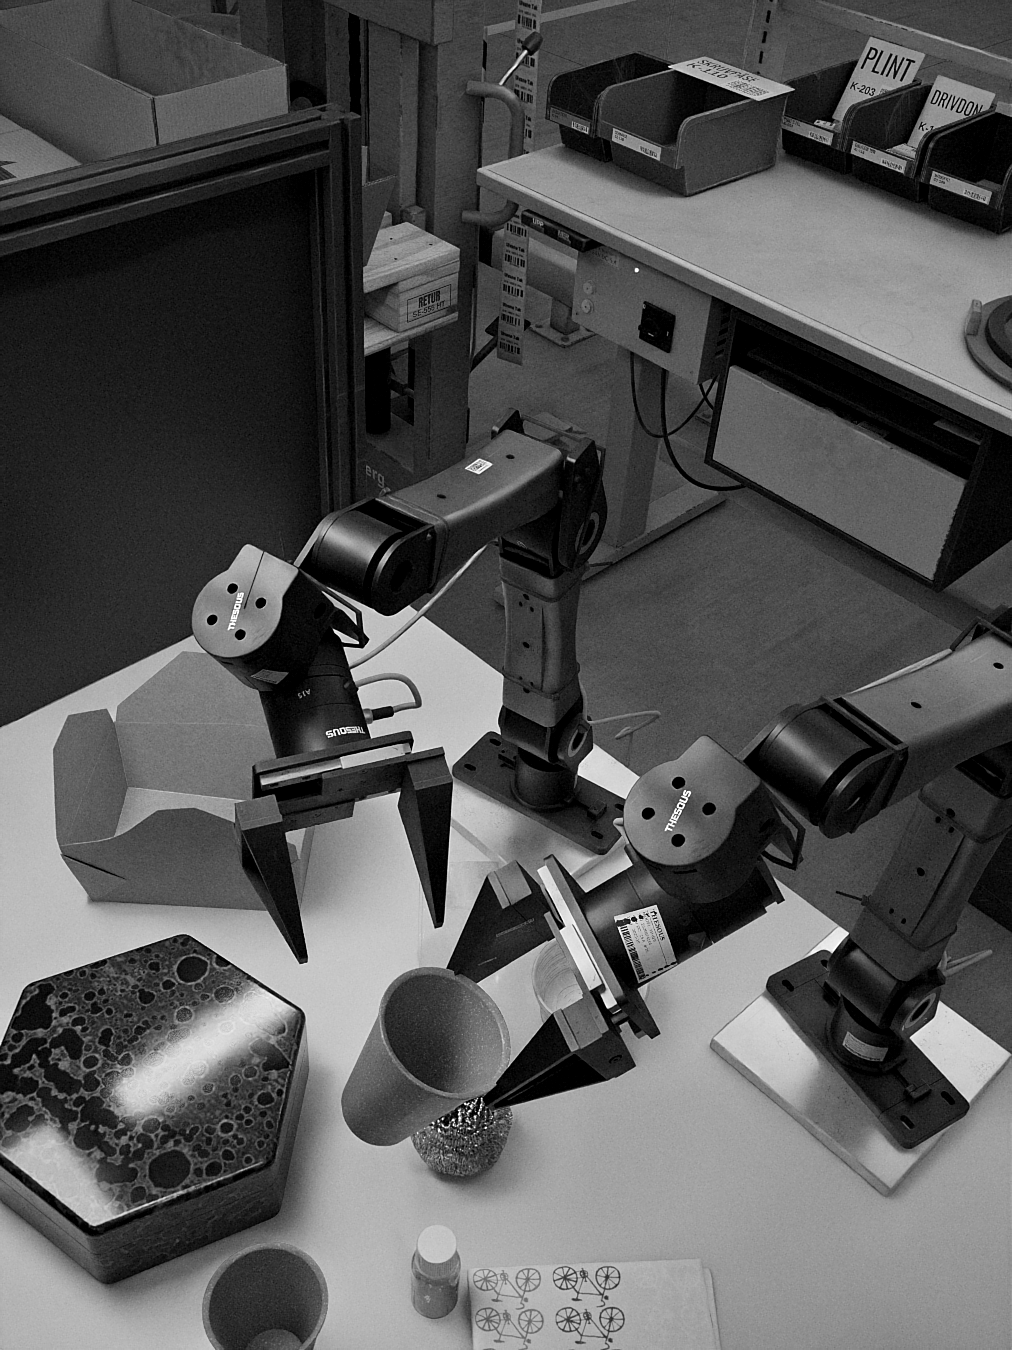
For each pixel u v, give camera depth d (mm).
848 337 1947
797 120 2373
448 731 1488
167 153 1220
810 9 2579
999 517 2128
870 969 1087
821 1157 1130
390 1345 998
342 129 1320
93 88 2174
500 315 3096
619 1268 1031
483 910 794
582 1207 1086
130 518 1429
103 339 1291
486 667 1571
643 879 762
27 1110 1028
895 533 2121
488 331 3330
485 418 3545
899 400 2147
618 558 3074
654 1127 1142
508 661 1244
